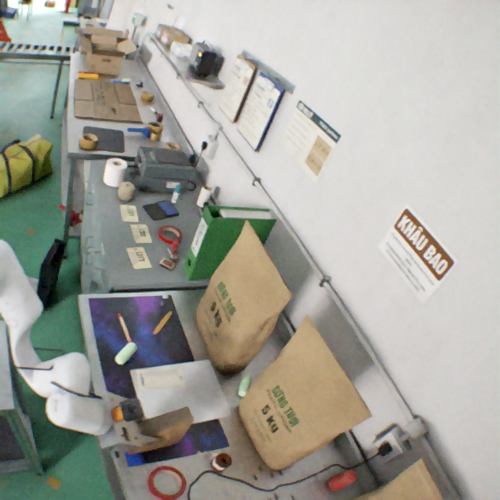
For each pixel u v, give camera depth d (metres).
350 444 1.119
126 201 1.747
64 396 0.607
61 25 7.578
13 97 3.877
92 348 1.122
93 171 1.831
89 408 0.643
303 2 1.356
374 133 1.109
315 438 0.871
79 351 1.972
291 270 1.485
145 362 1.163
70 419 0.590
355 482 1.060
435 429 0.887
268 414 0.992
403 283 1.031
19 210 2.571
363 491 1.036
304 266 1.418
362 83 1.134
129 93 2.742
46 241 2.468
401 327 1.032
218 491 0.914
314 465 1.077
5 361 0.947
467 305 0.843
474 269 0.828
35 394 1.656
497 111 0.729
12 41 5.621
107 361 1.109
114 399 0.769
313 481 1.028
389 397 1.052
